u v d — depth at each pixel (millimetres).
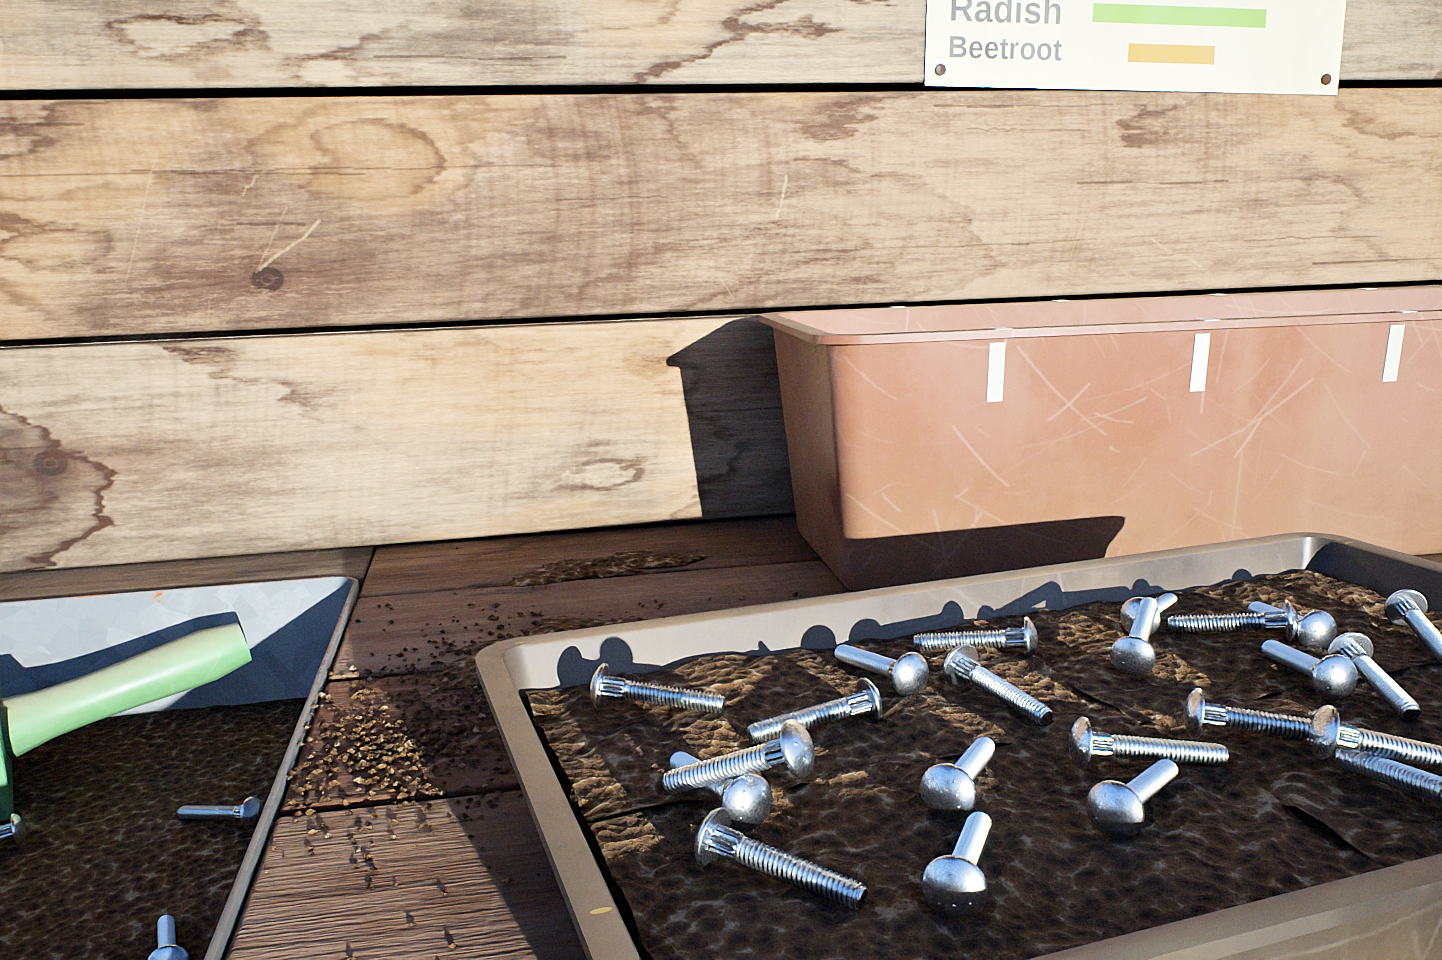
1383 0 810
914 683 381
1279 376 620
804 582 655
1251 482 635
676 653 423
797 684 399
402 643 576
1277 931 234
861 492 605
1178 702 374
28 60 664
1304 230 834
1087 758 322
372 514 751
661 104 734
